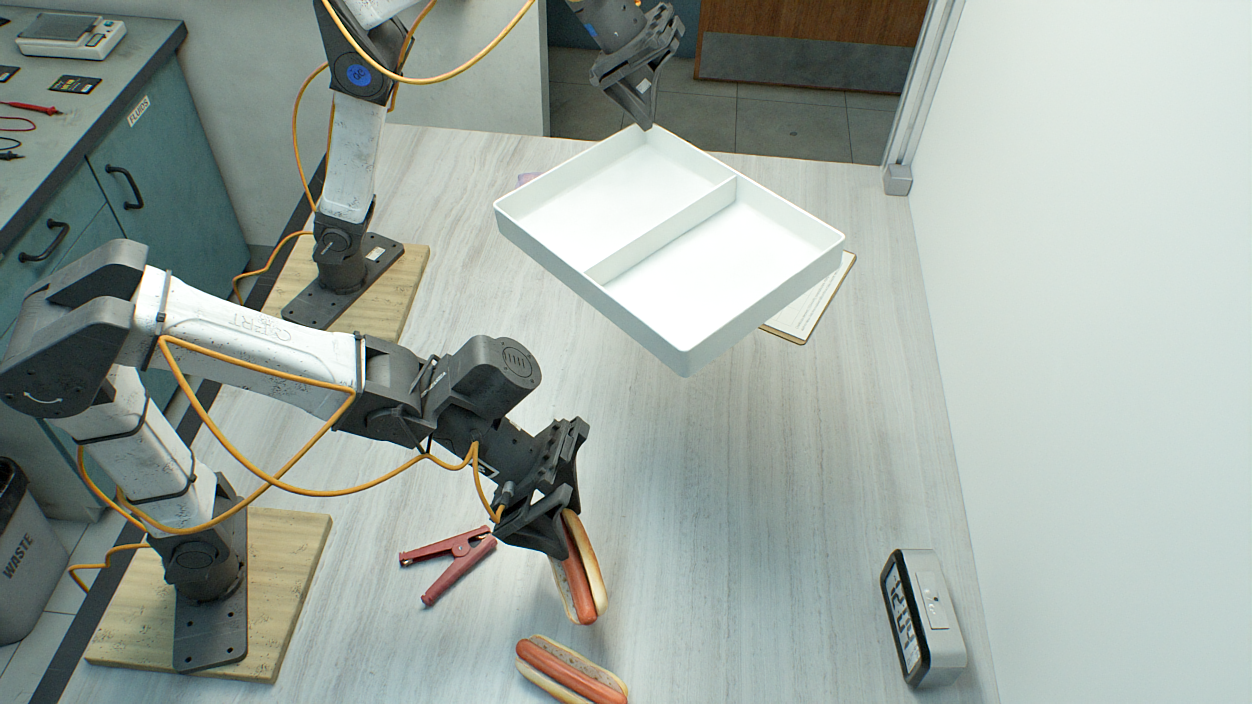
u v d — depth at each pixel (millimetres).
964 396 1127
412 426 776
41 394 660
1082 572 784
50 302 677
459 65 2002
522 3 1878
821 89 3337
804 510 1078
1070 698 784
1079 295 840
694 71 3314
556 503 814
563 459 841
